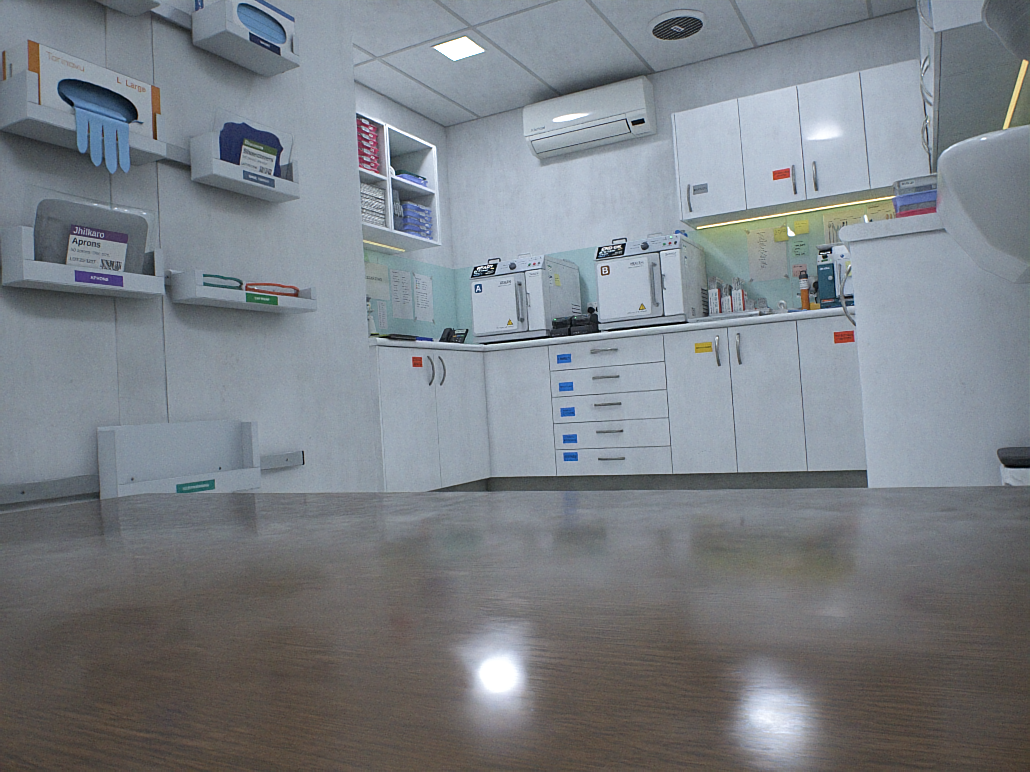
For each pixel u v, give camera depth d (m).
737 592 0.331
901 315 1.729
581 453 4.249
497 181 5.259
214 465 1.499
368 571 0.427
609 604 0.326
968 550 0.379
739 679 0.230
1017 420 1.625
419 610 0.336
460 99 4.973
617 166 4.864
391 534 0.554
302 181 1.806
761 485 3.870
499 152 5.252
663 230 4.728
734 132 4.204
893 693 0.211
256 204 1.674
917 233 1.713
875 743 0.182
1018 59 2.371
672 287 4.092
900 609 0.289
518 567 0.413
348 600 0.363
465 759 0.189
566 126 4.794
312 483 1.764
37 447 1.222
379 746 0.200
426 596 0.361
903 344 1.727
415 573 0.414
